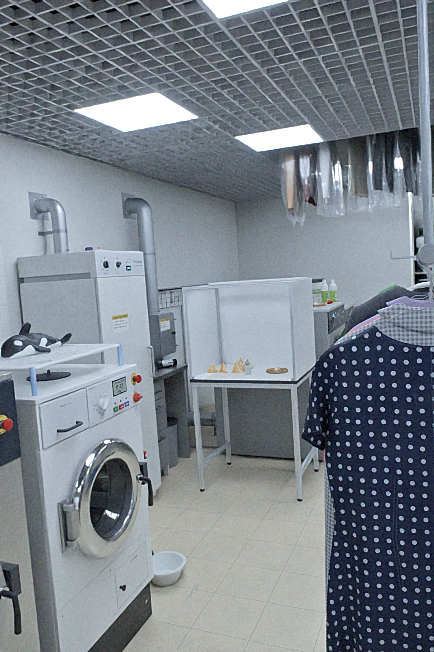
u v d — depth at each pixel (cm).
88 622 220.0
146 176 540.3
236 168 532.6
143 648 247.6
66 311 355.8
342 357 104.1
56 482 203.8
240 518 372.5
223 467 473.3
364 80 304.2
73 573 211.8
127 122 353.0
